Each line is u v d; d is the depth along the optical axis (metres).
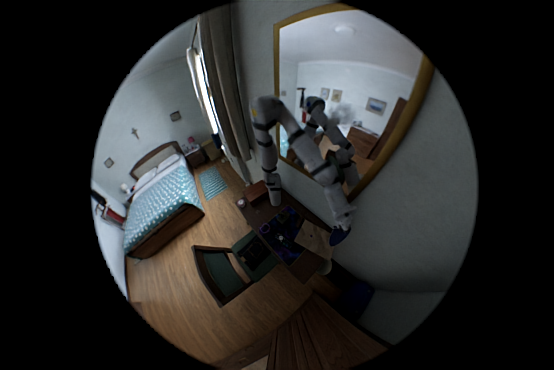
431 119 0.087
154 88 0.669
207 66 0.330
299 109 0.366
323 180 0.298
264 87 0.427
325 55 0.164
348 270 0.908
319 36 0.122
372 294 0.557
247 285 0.551
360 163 0.313
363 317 0.426
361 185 0.348
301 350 0.187
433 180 0.139
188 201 1.103
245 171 1.606
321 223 0.733
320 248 0.610
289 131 0.300
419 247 0.219
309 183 0.638
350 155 0.328
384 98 0.149
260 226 0.716
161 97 0.911
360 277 0.778
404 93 0.103
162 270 0.742
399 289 0.364
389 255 0.384
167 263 0.844
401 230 0.288
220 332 0.431
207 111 1.207
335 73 0.191
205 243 1.187
